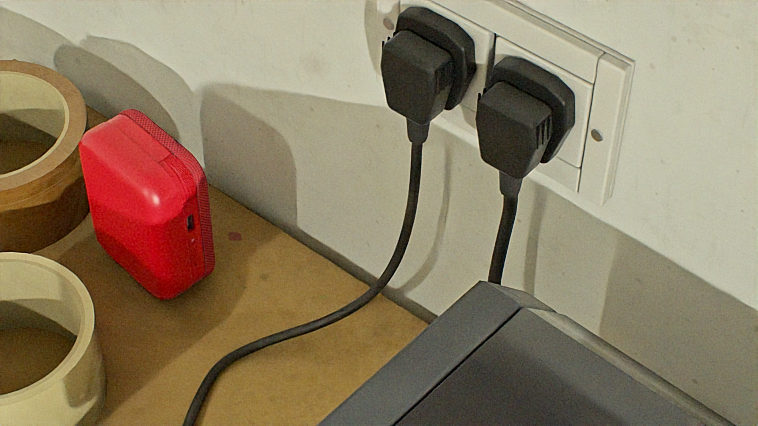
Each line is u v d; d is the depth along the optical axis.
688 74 0.527
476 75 0.591
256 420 0.677
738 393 0.610
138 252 0.703
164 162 0.674
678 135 0.548
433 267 0.707
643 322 0.625
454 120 0.617
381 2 0.605
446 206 0.671
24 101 0.782
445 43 0.579
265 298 0.728
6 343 0.706
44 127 0.791
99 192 0.702
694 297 0.594
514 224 0.645
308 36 0.667
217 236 0.756
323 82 0.680
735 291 0.576
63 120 0.769
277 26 0.678
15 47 0.867
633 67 0.540
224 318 0.719
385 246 0.724
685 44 0.520
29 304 0.700
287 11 0.666
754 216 0.546
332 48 0.660
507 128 0.559
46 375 0.693
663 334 0.621
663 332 0.620
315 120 0.702
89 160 0.690
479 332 0.503
